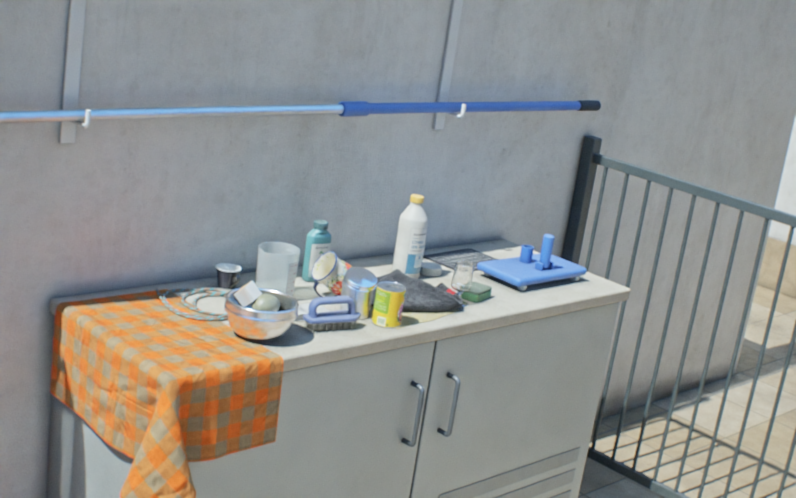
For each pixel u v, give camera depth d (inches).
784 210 284.06
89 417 111.65
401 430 125.99
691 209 157.12
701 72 184.88
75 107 111.22
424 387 126.44
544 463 147.32
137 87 115.81
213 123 123.50
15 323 114.33
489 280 142.59
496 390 135.63
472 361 130.83
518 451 142.66
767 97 201.92
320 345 114.11
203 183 124.99
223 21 120.40
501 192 159.51
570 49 160.43
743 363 232.28
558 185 167.82
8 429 117.35
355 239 143.15
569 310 139.61
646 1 169.16
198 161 123.67
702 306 207.99
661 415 200.47
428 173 148.47
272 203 132.41
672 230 193.03
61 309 114.00
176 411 101.43
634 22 168.67
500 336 132.98
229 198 128.00
